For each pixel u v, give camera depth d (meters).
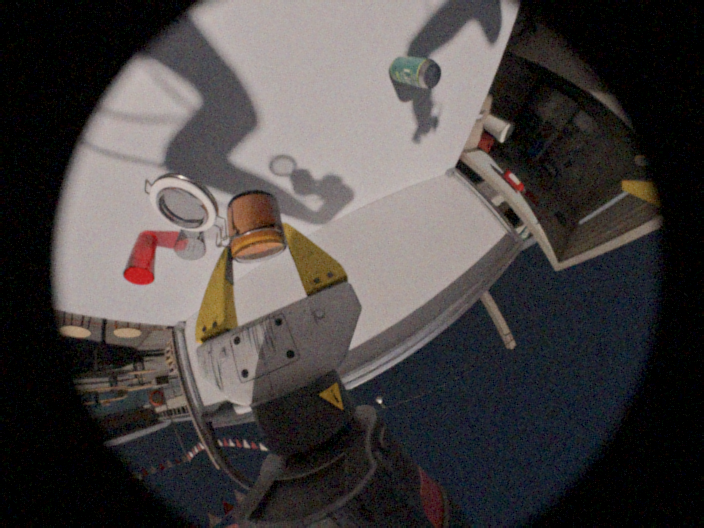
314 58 0.127
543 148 1.207
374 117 0.296
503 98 0.930
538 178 1.595
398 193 0.651
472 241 0.549
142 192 0.116
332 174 0.413
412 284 0.511
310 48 0.107
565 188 1.329
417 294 0.499
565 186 1.311
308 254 0.127
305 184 0.395
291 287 0.537
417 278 0.517
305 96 0.190
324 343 0.083
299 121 0.233
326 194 0.473
